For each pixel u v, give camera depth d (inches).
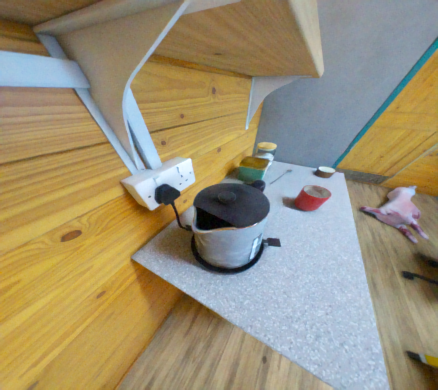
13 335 7.91
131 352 23.69
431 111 53.45
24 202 6.10
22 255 6.78
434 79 48.33
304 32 4.95
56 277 8.52
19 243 6.52
